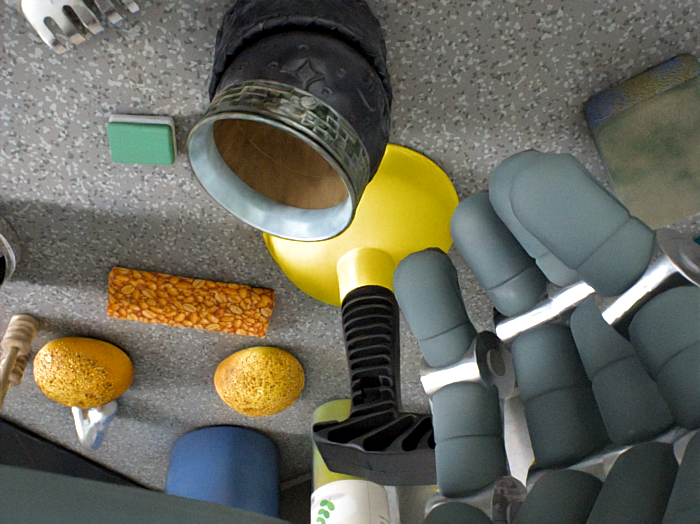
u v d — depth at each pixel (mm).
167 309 489
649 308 96
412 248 416
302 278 437
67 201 435
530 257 142
